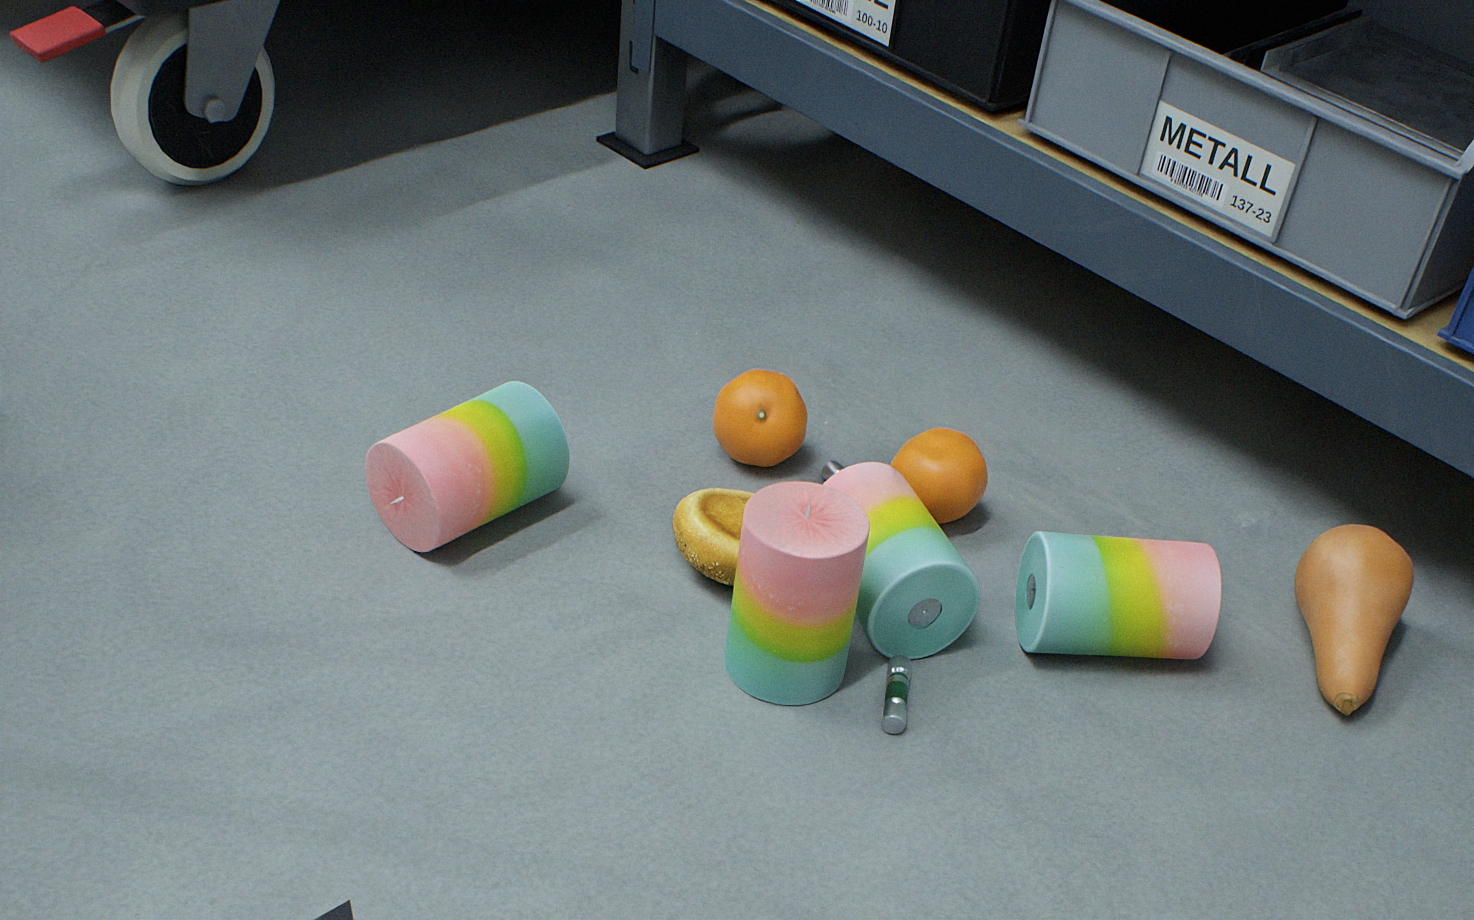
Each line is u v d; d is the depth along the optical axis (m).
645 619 0.986
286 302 1.182
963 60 1.145
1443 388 0.984
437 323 1.184
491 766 0.890
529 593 0.991
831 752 0.925
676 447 1.110
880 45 1.188
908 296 1.279
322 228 1.257
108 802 0.845
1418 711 1.003
